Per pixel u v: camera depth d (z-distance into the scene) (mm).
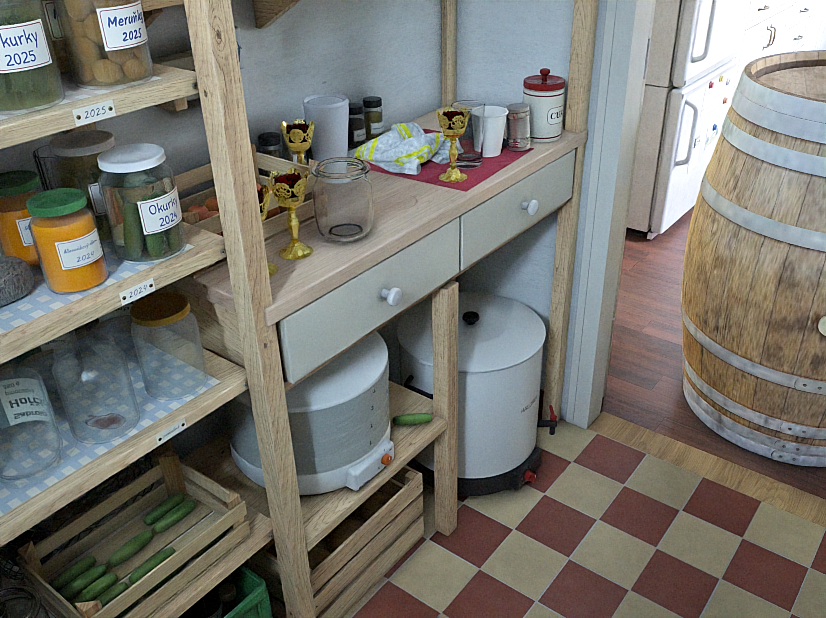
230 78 937
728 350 1961
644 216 3167
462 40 1894
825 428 1929
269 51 1471
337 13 1583
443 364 1597
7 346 859
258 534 1344
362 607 1682
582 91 1709
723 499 1931
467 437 1847
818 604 1657
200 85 944
